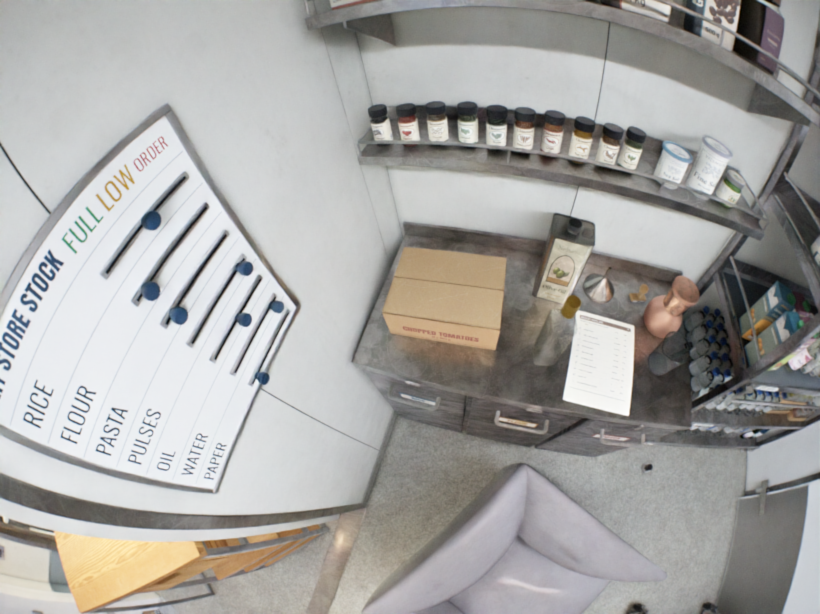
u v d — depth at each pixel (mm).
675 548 855
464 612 692
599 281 860
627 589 821
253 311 489
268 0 318
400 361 877
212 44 275
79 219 186
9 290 113
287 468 665
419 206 1036
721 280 671
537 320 880
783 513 417
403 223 1112
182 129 279
